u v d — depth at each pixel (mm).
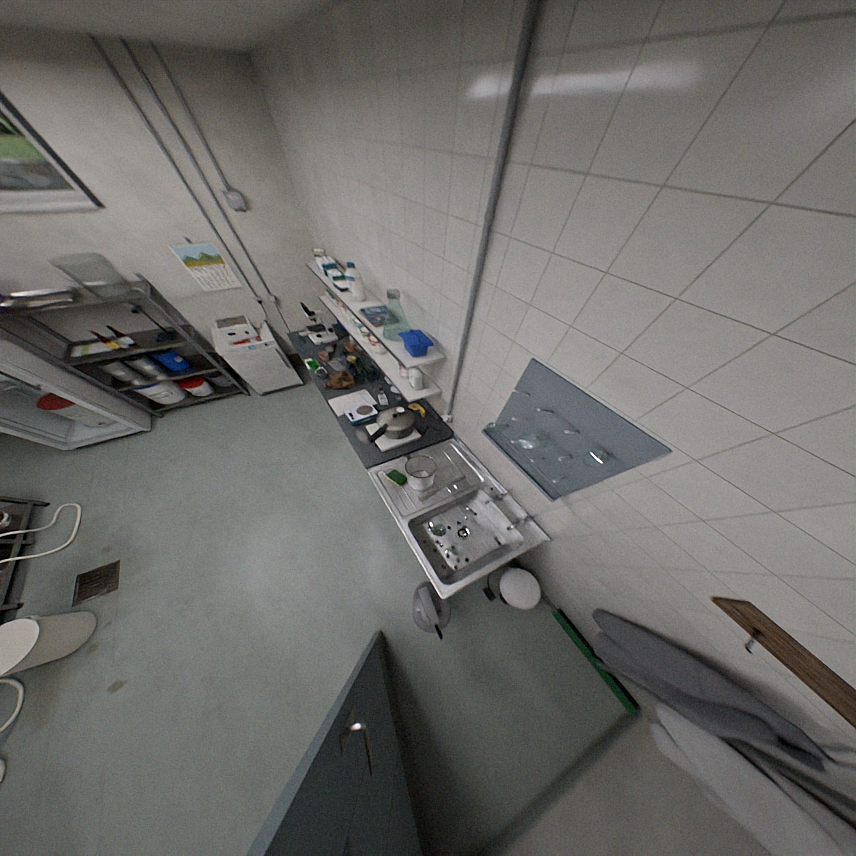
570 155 483
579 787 1278
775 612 580
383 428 1519
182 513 2182
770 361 402
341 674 1585
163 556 1969
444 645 1688
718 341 440
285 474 2448
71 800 1268
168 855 1183
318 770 630
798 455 427
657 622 944
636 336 540
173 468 2450
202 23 1014
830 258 319
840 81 267
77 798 1272
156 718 1447
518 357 866
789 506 469
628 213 455
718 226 379
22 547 1977
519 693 1557
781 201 327
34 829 1215
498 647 1691
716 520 589
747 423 461
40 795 1274
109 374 2582
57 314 2065
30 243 1722
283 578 1901
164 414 2876
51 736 1394
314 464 2528
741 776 784
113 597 1795
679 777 1131
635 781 1192
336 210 1550
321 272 1915
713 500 573
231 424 2816
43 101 1360
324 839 570
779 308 370
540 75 462
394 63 704
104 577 2021
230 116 1639
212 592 1832
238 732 1424
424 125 722
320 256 1875
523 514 1423
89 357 2120
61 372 2098
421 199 881
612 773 1267
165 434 2701
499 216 667
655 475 661
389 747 1133
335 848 593
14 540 1884
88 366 2390
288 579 1898
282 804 520
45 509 2166
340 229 1648
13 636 1425
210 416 2879
